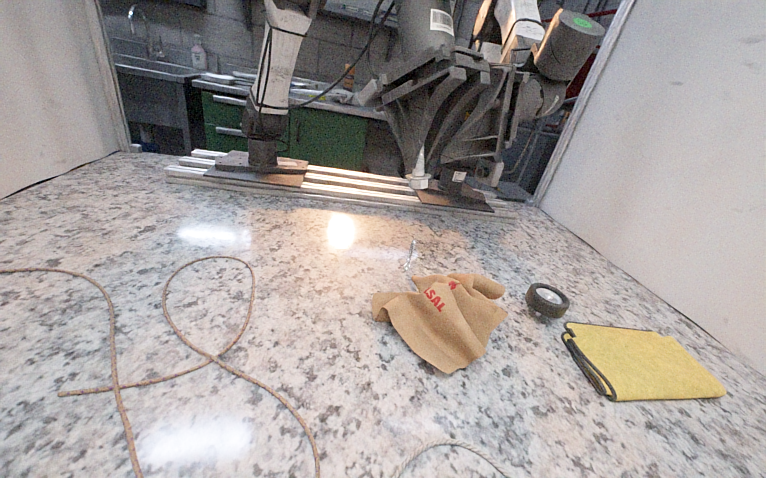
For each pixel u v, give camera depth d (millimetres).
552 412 333
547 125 3579
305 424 270
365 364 341
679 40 622
